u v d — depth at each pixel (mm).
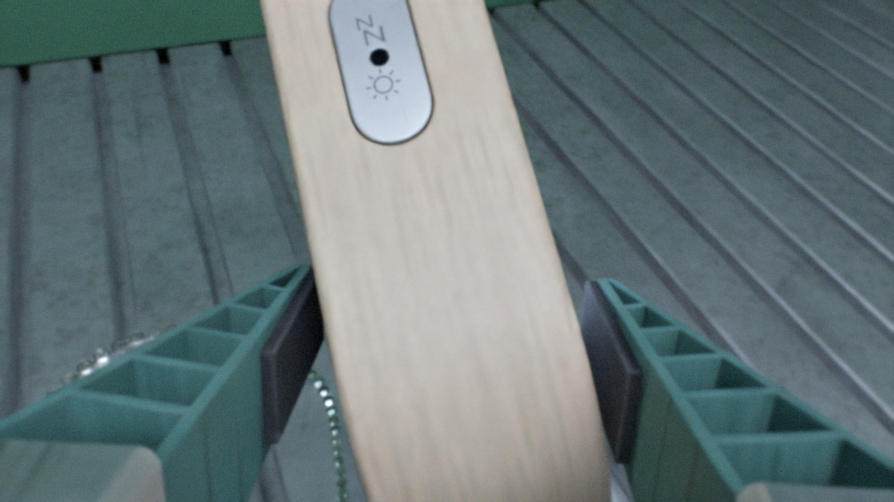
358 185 99
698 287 354
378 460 92
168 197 372
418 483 93
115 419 70
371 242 97
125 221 356
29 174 394
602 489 97
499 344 92
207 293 326
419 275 95
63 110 421
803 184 428
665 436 76
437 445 92
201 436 68
